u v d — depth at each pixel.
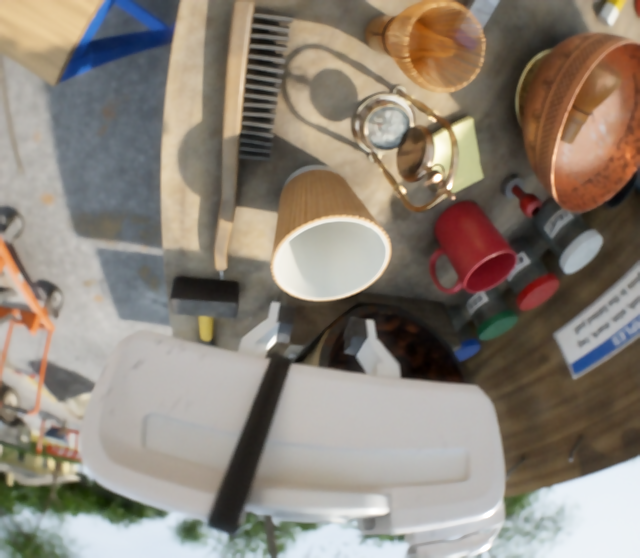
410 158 0.196
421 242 0.381
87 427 0.073
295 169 0.273
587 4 0.090
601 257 0.313
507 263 0.305
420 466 0.097
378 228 0.205
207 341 0.475
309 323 0.387
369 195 0.309
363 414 0.110
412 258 0.408
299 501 0.071
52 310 1.413
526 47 0.156
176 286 0.364
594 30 0.111
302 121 0.231
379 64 0.190
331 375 0.123
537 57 0.160
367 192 0.305
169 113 0.203
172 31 0.543
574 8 0.102
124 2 0.423
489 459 0.098
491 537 0.080
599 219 0.314
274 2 0.142
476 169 0.272
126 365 0.101
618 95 0.134
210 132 0.227
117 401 0.087
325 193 0.217
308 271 0.281
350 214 0.193
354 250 0.280
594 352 0.312
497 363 0.523
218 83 0.191
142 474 0.067
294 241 0.291
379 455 0.099
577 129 0.175
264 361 0.122
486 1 0.121
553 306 0.409
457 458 0.101
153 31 0.443
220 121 0.220
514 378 0.472
